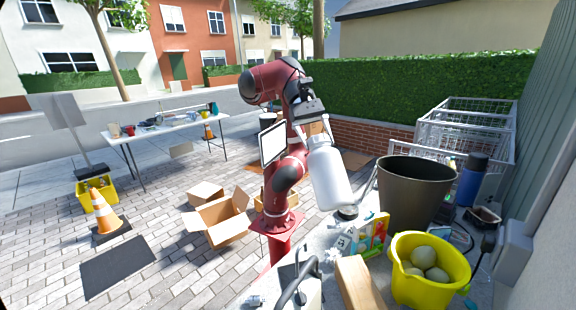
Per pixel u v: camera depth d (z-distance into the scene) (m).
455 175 0.761
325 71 3.769
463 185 1.009
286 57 0.690
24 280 1.704
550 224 0.436
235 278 1.631
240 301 0.682
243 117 6.222
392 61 2.987
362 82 3.362
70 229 2.218
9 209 2.591
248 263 1.747
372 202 1.110
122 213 2.416
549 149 0.667
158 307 1.463
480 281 0.709
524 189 0.774
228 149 4.031
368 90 3.364
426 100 2.876
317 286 0.527
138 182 3.041
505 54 2.289
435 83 2.731
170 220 2.270
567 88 0.698
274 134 1.017
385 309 0.558
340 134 3.792
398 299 0.638
